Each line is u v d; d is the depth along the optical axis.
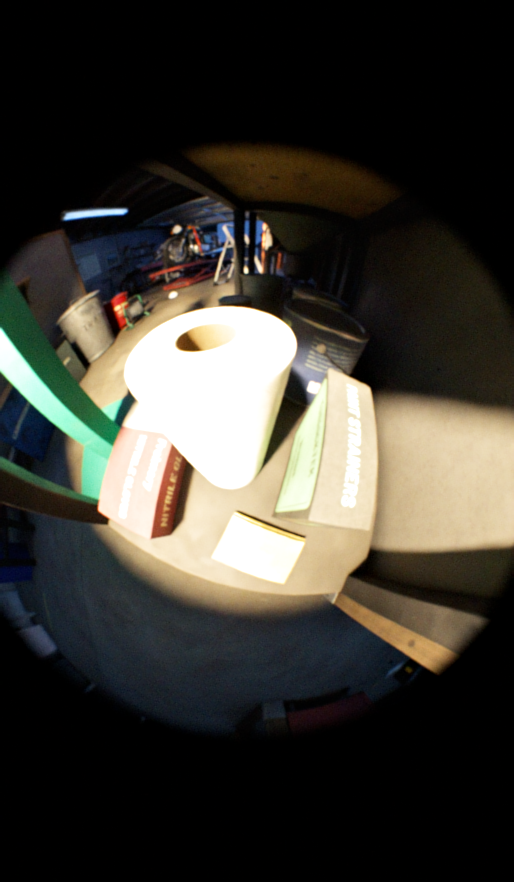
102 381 0.688
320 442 0.134
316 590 0.188
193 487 0.273
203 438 0.097
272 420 0.124
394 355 0.251
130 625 0.175
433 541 0.075
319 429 0.149
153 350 0.082
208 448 0.111
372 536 0.238
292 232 0.262
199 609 0.289
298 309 0.203
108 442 0.405
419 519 0.128
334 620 0.239
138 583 0.303
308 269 1.116
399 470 0.225
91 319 0.521
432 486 0.122
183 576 0.344
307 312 0.200
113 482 0.195
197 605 0.297
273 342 0.082
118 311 0.833
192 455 0.132
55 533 0.277
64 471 0.442
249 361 0.074
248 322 0.094
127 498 0.187
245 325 0.092
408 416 0.216
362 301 0.358
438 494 0.102
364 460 0.117
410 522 0.147
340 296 0.468
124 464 0.208
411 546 0.117
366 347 0.402
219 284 1.567
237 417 0.084
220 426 0.087
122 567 0.320
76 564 0.249
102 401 0.616
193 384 0.068
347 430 0.129
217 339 0.110
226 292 1.285
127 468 0.206
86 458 0.471
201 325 0.096
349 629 0.191
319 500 0.105
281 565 0.205
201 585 0.335
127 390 0.635
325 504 0.104
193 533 0.239
